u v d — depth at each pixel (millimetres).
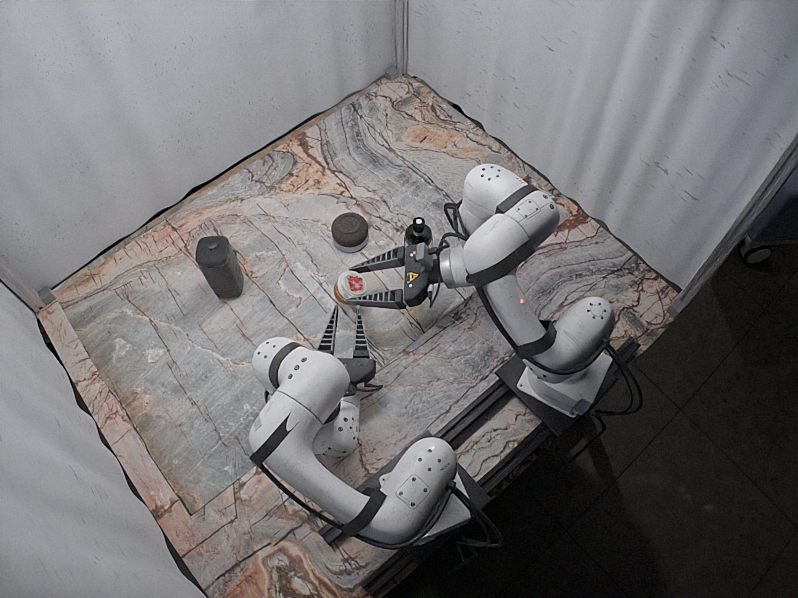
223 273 1208
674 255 1254
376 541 794
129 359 1248
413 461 829
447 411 1187
